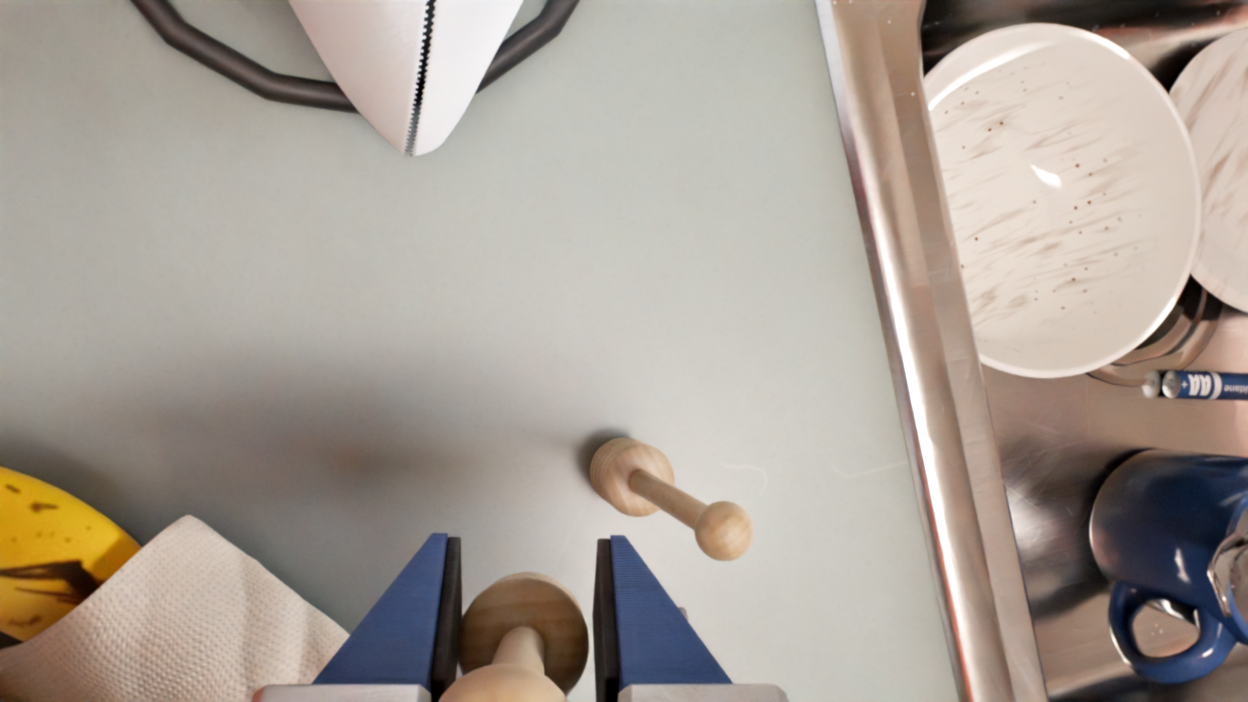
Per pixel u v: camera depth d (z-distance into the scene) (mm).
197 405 302
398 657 140
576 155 323
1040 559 541
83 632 263
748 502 334
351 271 310
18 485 268
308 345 308
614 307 326
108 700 270
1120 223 510
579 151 323
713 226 332
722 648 333
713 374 332
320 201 309
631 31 326
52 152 294
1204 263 538
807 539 338
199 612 276
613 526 326
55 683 271
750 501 334
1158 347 560
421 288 314
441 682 143
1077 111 506
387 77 250
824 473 339
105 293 297
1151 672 478
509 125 319
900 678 345
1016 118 514
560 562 323
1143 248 499
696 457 331
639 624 149
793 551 337
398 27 223
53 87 294
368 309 311
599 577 161
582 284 324
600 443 325
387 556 313
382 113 277
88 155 296
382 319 312
